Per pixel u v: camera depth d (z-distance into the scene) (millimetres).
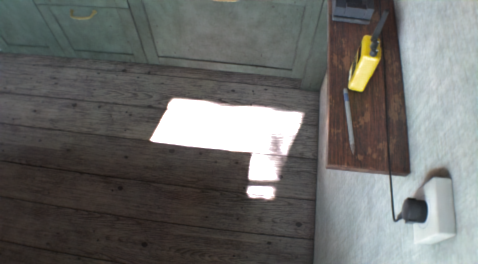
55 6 1581
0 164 1774
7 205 1685
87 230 1651
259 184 1764
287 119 1911
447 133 572
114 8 1567
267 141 1859
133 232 1654
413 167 692
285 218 1698
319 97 1966
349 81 763
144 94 1958
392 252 741
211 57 1829
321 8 1456
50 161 1788
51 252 1602
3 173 1754
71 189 1731
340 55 807
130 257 1607
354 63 742
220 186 1756
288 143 1857
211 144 1846
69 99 1951
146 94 1958
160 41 1757
